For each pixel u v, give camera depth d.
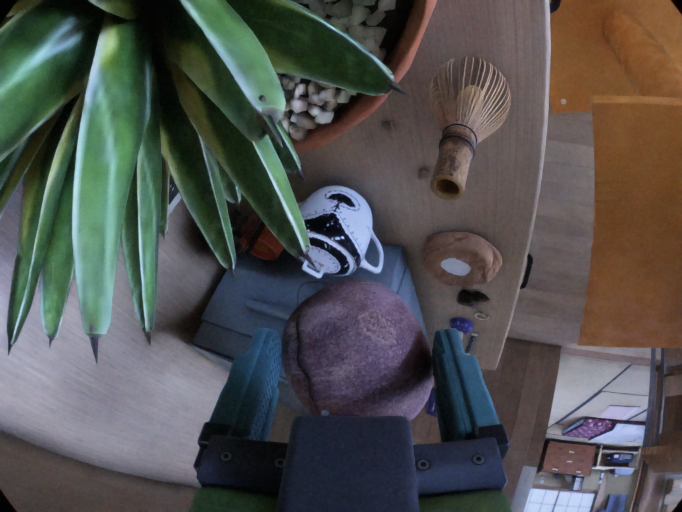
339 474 0.074
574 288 1.816
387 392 0.170
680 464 0.926
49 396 0.331
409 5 0.126
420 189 0.383
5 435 0.248
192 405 0.593
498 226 0.382
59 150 0.101
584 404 3.331
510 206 0.350
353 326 0.174
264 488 0.089
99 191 0.071
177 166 0.162
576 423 3.942
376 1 0.126
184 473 0.572
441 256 0.430
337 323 0.176
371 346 0.171
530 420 2.177
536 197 0.326
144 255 0.120
